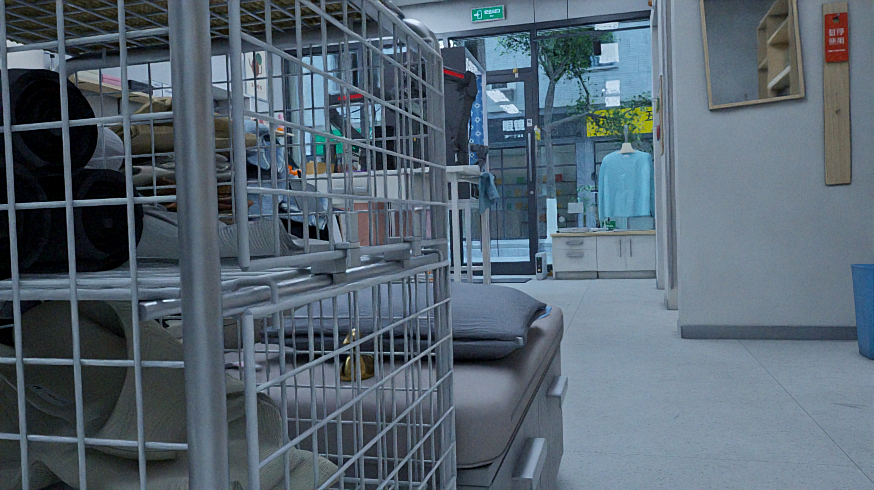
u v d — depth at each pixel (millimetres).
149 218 504
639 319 3928
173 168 1144
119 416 555
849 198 3073
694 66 3223
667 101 4228
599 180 6665
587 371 2638
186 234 275
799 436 1790
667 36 4227
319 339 932
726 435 1819
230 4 290
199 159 275
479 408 726
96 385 627
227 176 1274
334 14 646
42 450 502
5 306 750
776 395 2199
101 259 458
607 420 1991
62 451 510
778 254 3158
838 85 3058
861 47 3039
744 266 3197
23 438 307
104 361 297
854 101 3054
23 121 402
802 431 1830
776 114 3139
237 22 291
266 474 562
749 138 3172
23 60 4178
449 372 625
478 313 906
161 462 564
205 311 276
